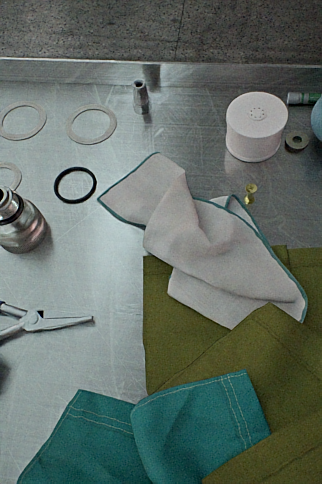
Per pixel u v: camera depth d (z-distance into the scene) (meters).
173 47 1.714
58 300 0.426
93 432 0.367
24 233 0.430
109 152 0.505
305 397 0.361
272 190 0.463
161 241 0.416
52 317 0.407
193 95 0.534
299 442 0.329
